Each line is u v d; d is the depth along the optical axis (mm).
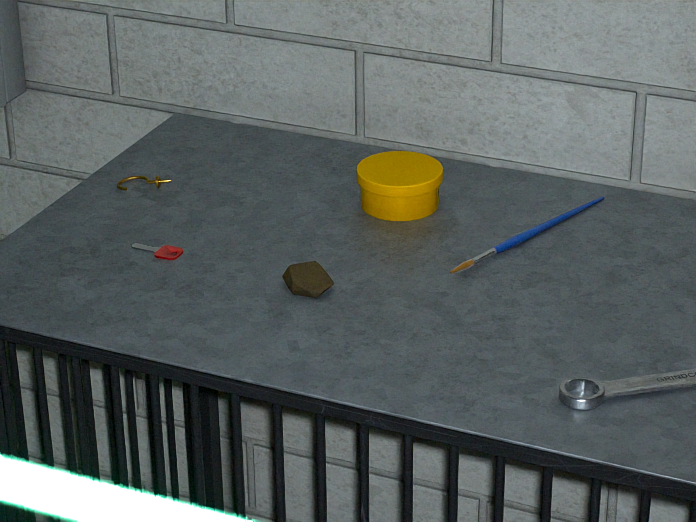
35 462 2257
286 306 1503
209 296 1521
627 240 1607
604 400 1362
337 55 1803
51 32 1945
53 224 1652
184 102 1910
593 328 1462
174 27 1873
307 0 1790
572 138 1732
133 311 1499
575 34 1682
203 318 1486
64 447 2222
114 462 1861
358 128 1838
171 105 1927
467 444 1357
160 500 151
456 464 1383
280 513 1484
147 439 2155
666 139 1690
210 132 1844
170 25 1875
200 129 1852
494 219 1650
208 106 1899
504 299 1509
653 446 1303
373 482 2033
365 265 1569
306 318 1484
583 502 1920
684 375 1380
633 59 1669
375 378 1395
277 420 1440
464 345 1440
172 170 1759
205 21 1860
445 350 1433
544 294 1517
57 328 1474
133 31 1898
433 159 1682
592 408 1349
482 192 1703
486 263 1570
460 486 1982
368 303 1506
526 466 1931
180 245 1609
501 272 1554
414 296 1516
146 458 2170
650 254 1581
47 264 1579
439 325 1470
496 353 1428
